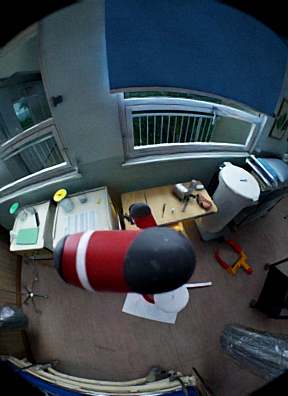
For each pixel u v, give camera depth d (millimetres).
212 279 1313
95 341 833
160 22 177
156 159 1022
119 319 1049
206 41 267
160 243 154
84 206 941
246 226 1729
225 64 388
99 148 826
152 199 1132
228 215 1197
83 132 691
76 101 512
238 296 1126
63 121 579
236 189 921
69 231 809
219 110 780
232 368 437
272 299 846
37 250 745
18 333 475
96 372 516
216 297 1169
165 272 136
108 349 785
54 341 693
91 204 952
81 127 659
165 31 232
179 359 706
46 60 221
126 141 889
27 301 946
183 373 550
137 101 658
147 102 677
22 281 1108
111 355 733
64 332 826
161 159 1023
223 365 521
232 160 1232
